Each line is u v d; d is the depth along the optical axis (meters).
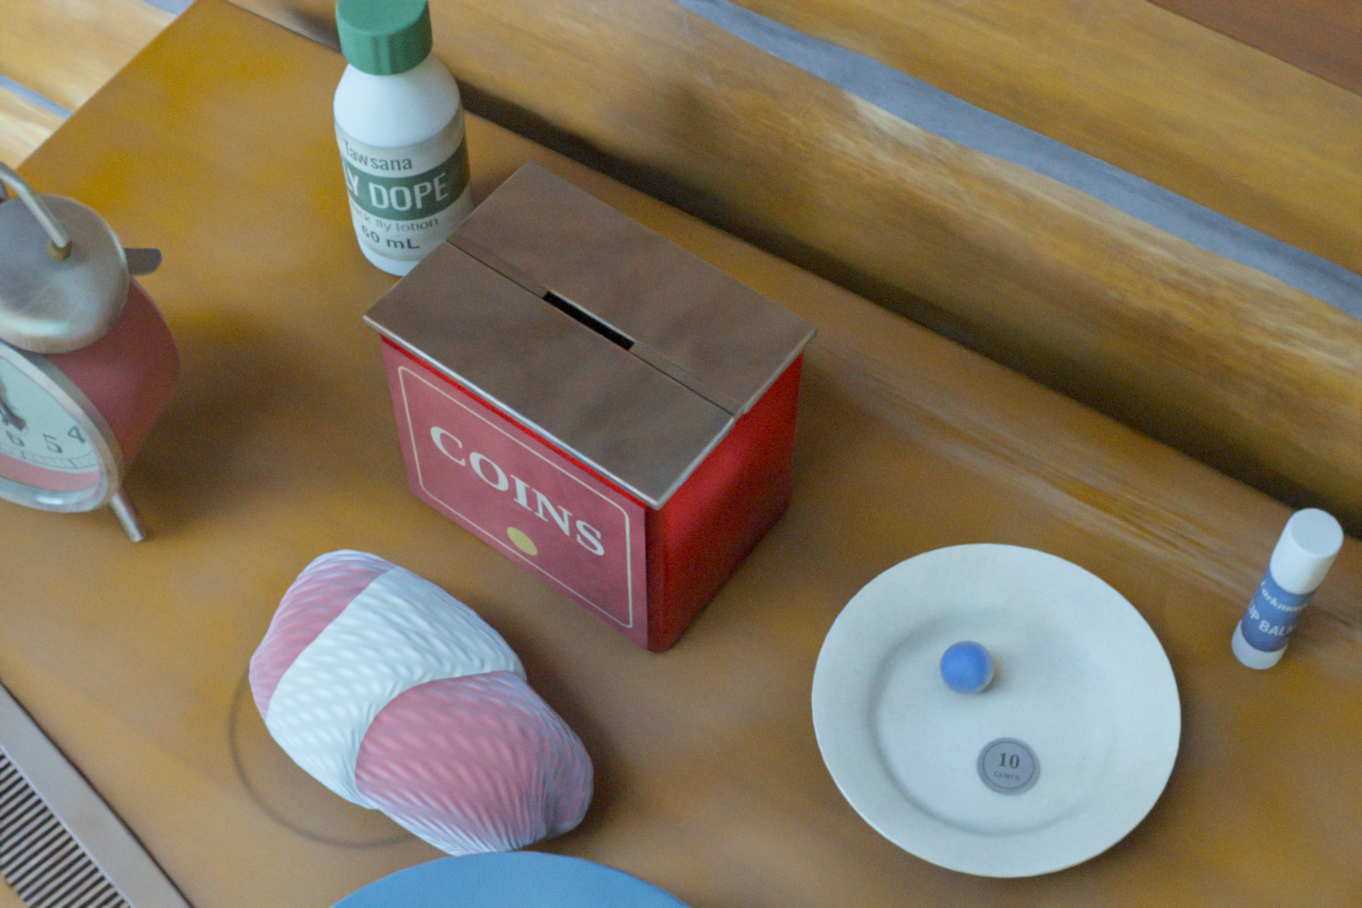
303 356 0.638
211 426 0.623
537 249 0.548
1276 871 0.540
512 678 0.528
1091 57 0.545
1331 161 0.523
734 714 0.568
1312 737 0.563
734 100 0.650
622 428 0.514
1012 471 0.616
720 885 0.538
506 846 0.510
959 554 0.573
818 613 0.587
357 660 0.516
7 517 0.602
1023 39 0.554
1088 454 0.619
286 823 0.546
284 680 0.523
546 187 0.561
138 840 0.542
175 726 0.563
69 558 0.594
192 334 0.643
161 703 0.567
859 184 0.645
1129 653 0.558
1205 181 0.561
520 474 0.543
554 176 0.563
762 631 0.583
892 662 0.567
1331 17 0.449
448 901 0.470
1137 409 0.650
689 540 0.540
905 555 0.598
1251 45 0.470
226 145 0.691
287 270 0.659
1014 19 0.550
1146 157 0.569
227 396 0.629
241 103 0.703
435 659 0.518
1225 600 0.590
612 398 0.520
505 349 0.528
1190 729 0.565
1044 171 0.602
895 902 0.535
